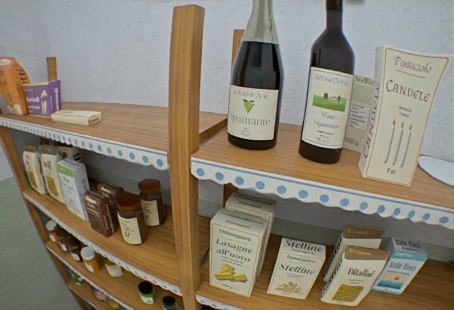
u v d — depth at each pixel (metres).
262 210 0.477
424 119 0.249
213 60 0.583
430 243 0.533
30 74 0.729
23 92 0.592
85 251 0.792
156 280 0.521
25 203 0.779
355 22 0.424
